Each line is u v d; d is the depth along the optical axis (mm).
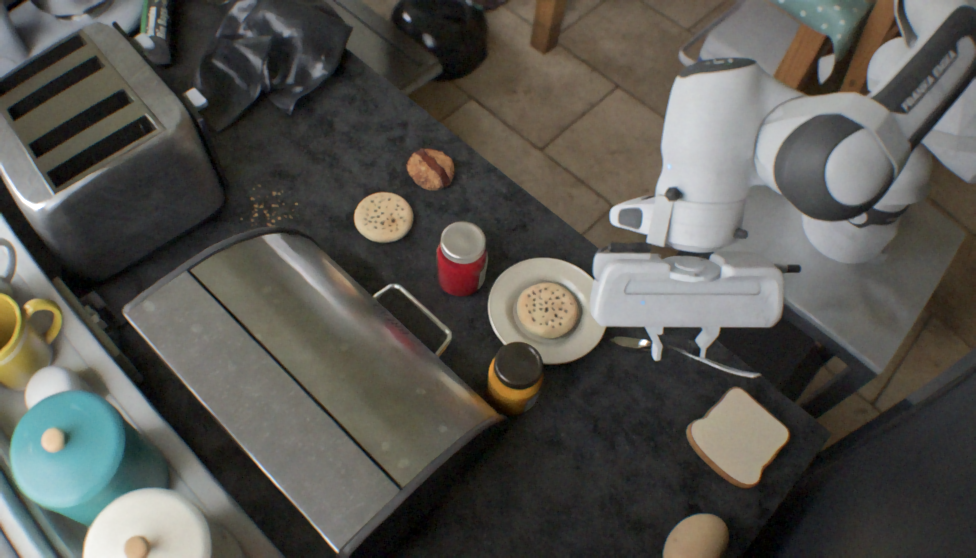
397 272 1061
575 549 889
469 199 1131
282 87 1214
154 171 935
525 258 1085
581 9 2684
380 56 2266
